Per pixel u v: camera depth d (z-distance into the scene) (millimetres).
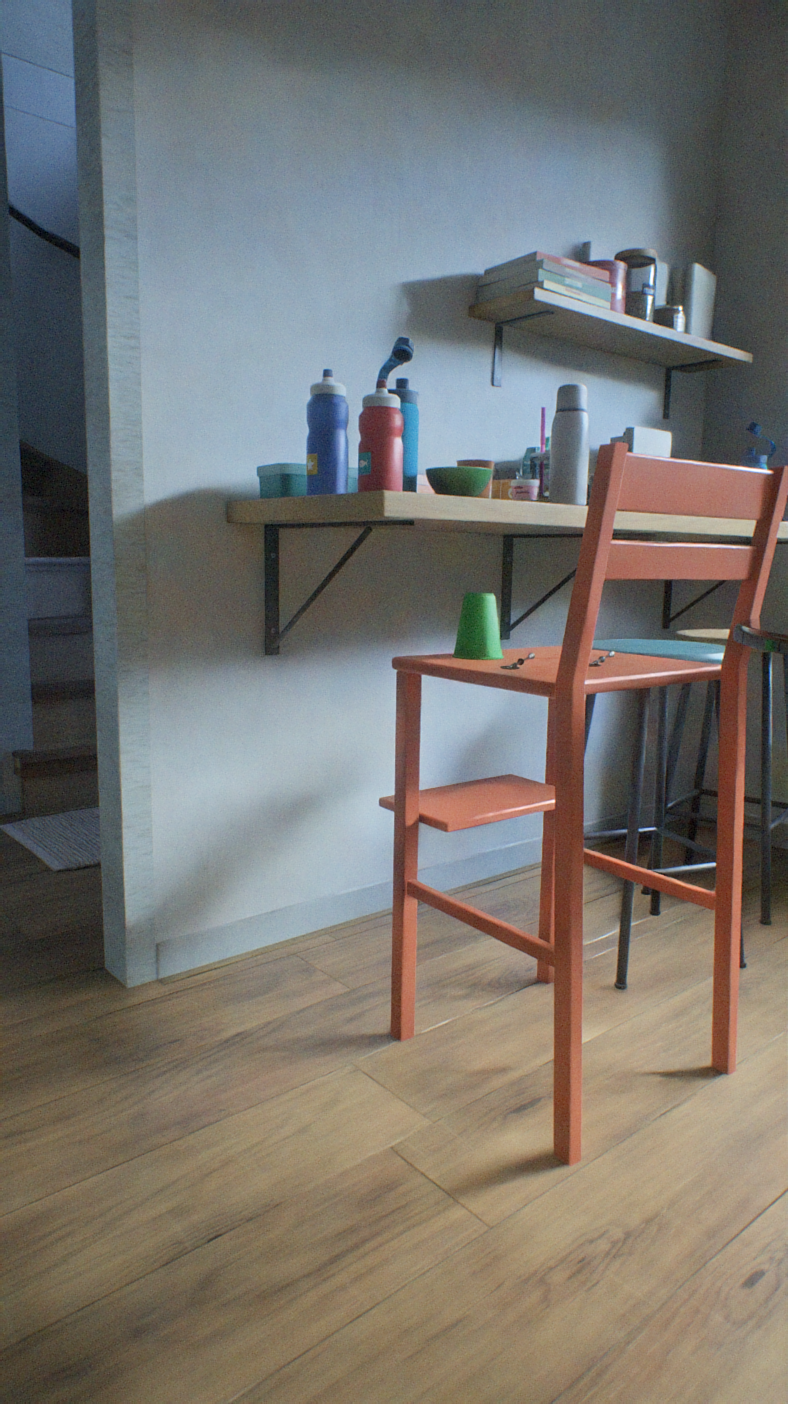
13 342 2652
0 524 2692
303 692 1888
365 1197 1162
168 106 1550
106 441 1567
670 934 1998
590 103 2223
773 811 2644
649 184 2408
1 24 3593
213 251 1636
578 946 1201
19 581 2748
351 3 1756
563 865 1191
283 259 1730
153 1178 1190
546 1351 940
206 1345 940
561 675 1168
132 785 1661
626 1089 1409
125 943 1694
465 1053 1503
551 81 2128
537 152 2128
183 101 1566
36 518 3129
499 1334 960
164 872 1731
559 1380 907
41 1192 1161
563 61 2145
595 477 1098
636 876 1566
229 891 1832
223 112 1615
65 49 3757
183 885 1761
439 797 1592
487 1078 1432
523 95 2076
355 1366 919
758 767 2668
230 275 1664
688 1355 938
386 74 1828
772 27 2454
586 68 2198
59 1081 1404
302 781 1916
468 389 2081
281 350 1752
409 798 1474
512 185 2089
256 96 1652
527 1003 1676
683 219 2523
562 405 1678
